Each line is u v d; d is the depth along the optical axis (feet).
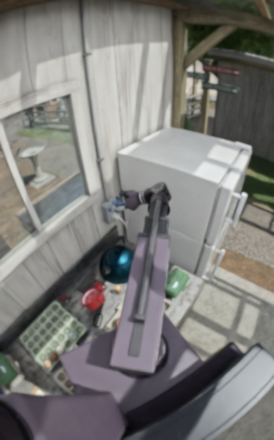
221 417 0.788
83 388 1.328
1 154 10.992
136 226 4.237
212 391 0.937
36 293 2.997
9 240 8.407
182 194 2.983
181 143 3.456
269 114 11.158
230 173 2.695
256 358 1.046
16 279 2.542
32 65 1.467
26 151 10.958
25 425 0.243
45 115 21.205
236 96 11.883
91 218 3.517
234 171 2.735
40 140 18.596
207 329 5.439
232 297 6.122
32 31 1.168
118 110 2.903
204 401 0.897
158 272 1.603
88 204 3.225
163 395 1.265
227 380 0.975
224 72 6.865
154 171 3.035
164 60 3.127
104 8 1.549
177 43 2.969
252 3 15.655
